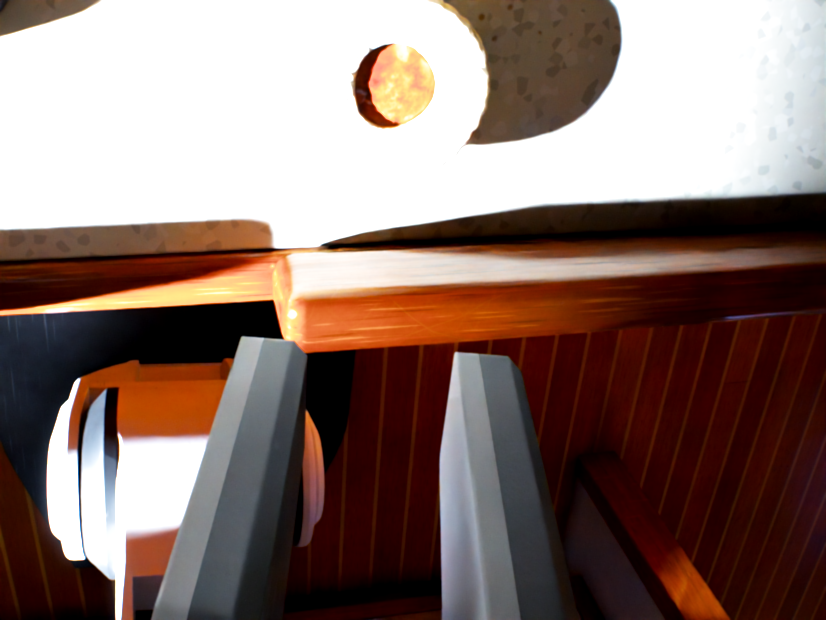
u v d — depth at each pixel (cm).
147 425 62.5
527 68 24.4
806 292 25.8
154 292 25.1
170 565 8.0
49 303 24.7
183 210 24.4
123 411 63.2
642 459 159.6
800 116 26.9
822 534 182.1
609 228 27.4
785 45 25.6
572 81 24.9
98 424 62.5
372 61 21.9
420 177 25.3
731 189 27.6
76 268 24.4
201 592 7.7
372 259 24.8
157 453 61.4
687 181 27.2
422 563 160.7
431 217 26.0
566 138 25.7
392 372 139.4
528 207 26.5
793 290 25.7
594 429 153.6
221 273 25.3
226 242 25.1
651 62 25.1
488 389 11.2
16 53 21.6
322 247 25.9
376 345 23.7
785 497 173.4
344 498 149.6
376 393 140.6
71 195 23.6
